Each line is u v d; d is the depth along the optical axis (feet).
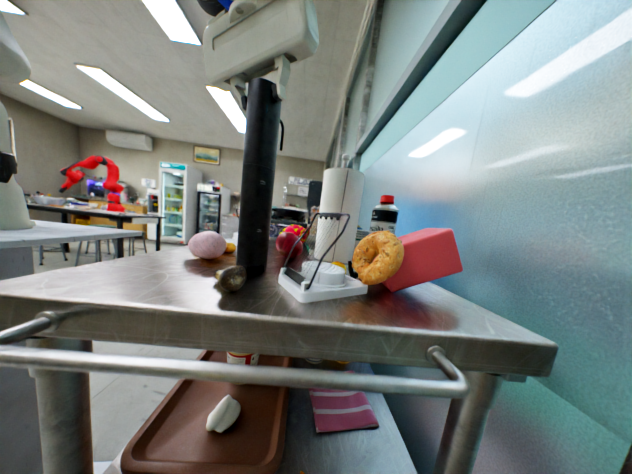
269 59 0.887
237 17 0.872
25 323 0.548
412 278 1.030
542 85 5.968
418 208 3.639
